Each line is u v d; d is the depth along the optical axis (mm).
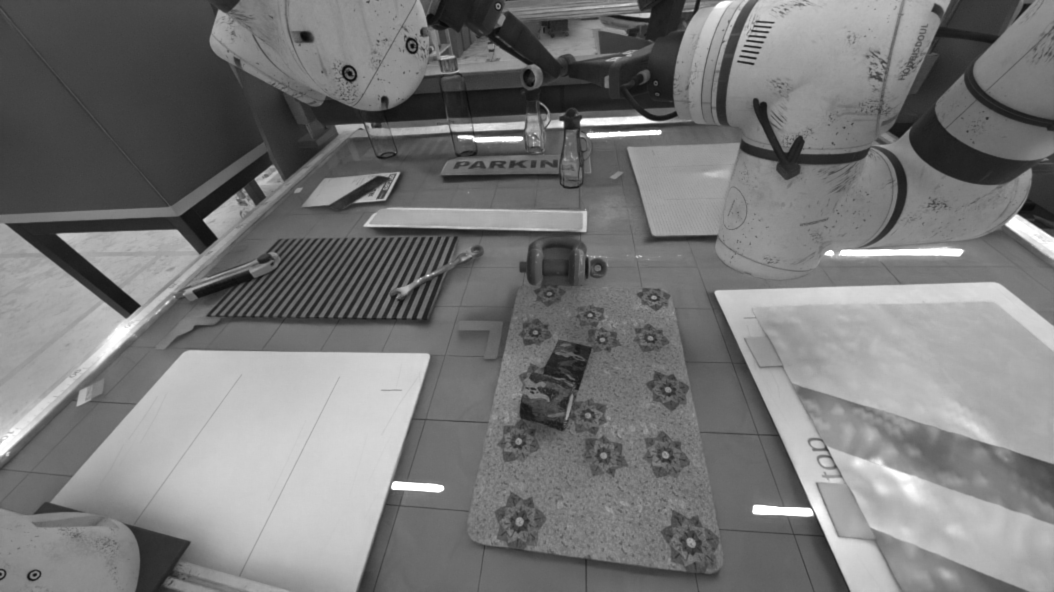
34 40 653
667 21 339
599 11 739
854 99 259
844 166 293
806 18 262
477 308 592
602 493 370
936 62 847
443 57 833
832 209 317
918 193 312
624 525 348
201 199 977
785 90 282
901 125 942
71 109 730
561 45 6125
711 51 303
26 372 1767
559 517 357
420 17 263
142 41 828
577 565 341
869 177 314
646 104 944
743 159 337
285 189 939
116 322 1981
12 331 1996
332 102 1000
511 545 344
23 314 2096
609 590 326
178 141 911
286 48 243
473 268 666
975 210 317
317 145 1091
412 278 636
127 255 2465
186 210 937
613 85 361
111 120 772
